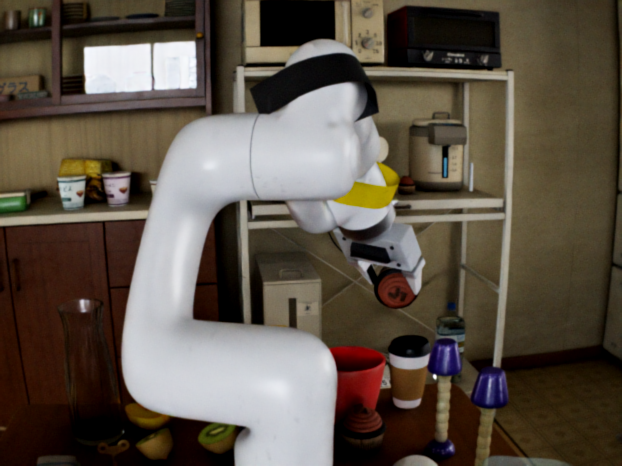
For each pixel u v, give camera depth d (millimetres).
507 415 2362
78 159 2183
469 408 979
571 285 2750
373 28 1981
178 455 856
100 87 2092
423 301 2663
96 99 2036
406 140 2509
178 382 470
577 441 2112
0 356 2022
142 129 2352
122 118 2332
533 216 2652
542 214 2656
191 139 560
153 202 543
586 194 2667
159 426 907
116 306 2043
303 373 459
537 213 2652
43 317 2015
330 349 995
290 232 2526
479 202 2121
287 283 2103
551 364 2814
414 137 2287
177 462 837
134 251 2013
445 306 2682
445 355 804
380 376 932
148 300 501
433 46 2013
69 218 1957
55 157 2326
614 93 2586
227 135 554
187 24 2168
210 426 874
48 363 2050
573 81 2549
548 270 2717
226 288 2539
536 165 2605
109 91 2116
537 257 2695
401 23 2039
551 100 2553
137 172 2383
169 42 2295
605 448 2038
